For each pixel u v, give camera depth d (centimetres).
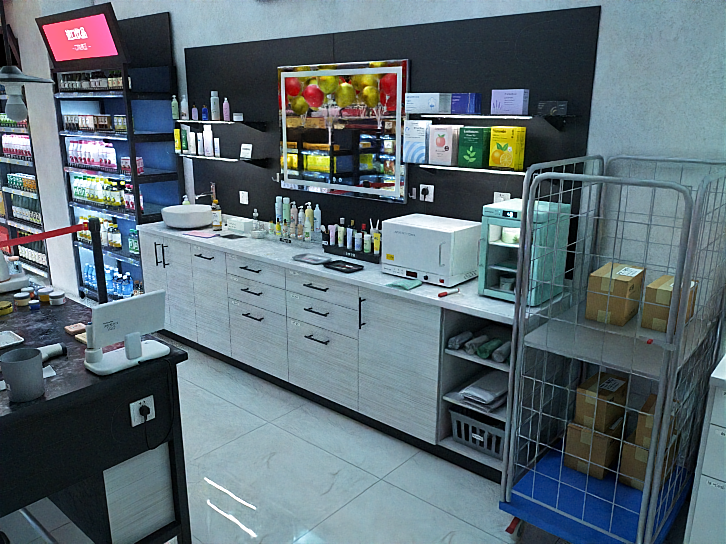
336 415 338.6
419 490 272.7
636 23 241.5
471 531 246.4
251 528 247.7
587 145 263.8
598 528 213.6
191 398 357.6
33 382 175.3
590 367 283.5
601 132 258.8
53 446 183.7
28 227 586.0
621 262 264.3
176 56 448.1
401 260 300.6
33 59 507.7
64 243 541.4
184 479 224.0
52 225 550.8
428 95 289.0
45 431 181.0
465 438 292.8
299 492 270.9
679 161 237.2
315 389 341.1
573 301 282.4
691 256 175.6
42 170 541.0
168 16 440.2
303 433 319.8
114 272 515.5
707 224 239.2
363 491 271.8
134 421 202.9
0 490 173.9
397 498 267.0
